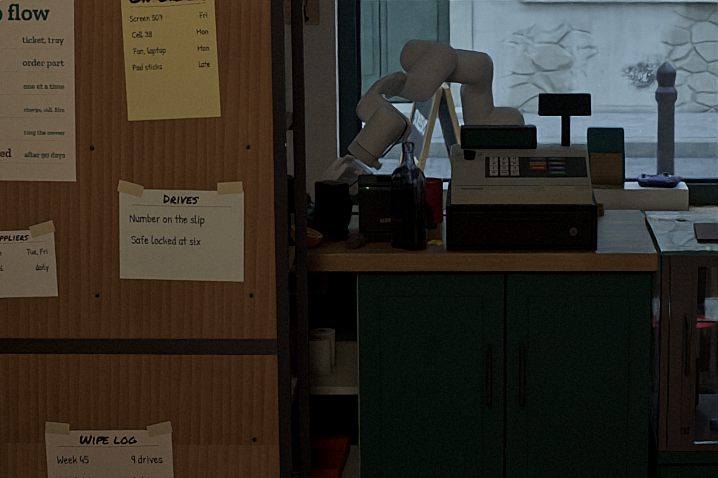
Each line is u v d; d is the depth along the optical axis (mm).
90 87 3288
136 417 3382
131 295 3345
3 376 3384
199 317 3345
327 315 5208
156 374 3367
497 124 5346
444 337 4709
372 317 4714
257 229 3313
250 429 3374
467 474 4765
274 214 3307
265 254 3320
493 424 4742
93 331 3360
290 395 3358
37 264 3345
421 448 4760
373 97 5006
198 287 3336
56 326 3363
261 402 3364
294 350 5006
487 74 5274
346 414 5251
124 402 3379
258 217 3309
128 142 3300
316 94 6921
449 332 4707
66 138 3305
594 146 6855
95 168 3311
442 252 4664
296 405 5255
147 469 3397
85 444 3395
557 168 4757
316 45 6892
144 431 3385
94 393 3379
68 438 3395
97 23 3269
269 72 3266
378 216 4771
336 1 6920
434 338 4711
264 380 3357
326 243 4785
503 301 4689
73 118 3298
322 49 6893
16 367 3379
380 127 4926
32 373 3380
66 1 3264
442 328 4706
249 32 3257
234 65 3267
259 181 3299
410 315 4705
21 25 3276
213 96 3278
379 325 4717
